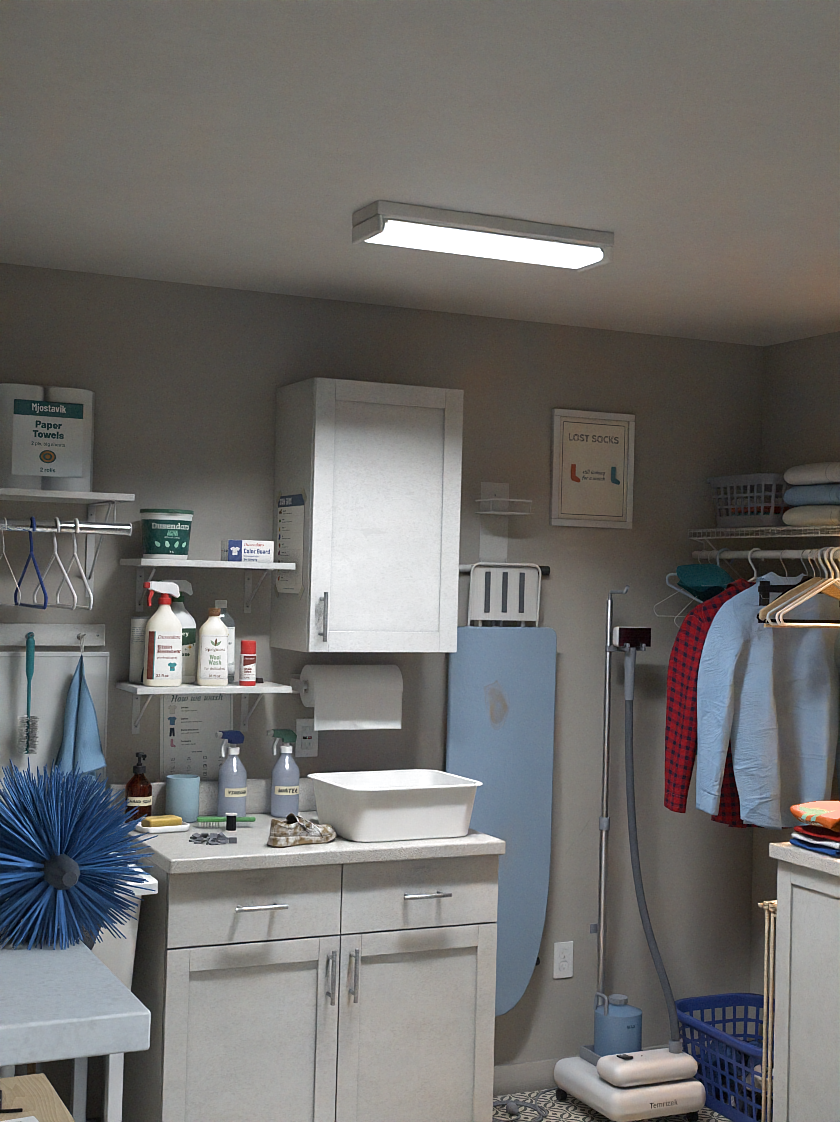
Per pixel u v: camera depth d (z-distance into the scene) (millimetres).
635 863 4773
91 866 854
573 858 4908
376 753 4615
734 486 4902
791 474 4576
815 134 2785
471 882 4067
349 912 3918
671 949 5068
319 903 3883
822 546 4928
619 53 2386
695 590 4900
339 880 3906
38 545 4187
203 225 3634
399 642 4291
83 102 2709
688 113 2679
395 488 4295
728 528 4892
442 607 4349
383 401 4272
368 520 4260
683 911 5088
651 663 5037
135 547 4302
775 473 4746
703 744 4526
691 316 4686
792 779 4657
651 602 5037
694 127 2760
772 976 4249
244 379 4439
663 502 5058
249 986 3812
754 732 4523
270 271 4160
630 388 5003
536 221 3504
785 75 2471
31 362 4180
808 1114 4037
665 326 4878
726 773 4642
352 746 4582
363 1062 3942
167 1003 3714
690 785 5101
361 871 3932
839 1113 3929
